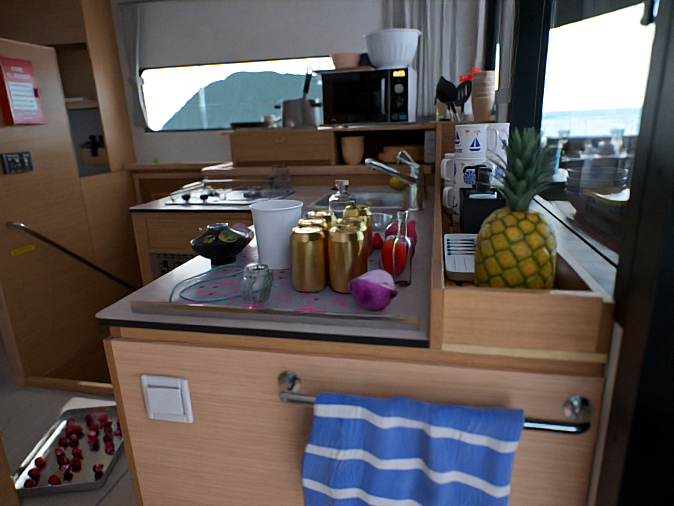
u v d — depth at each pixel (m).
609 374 0.585
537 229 0.624
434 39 2.414
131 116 2.966
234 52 2.704
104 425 1.830
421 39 2.410
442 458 0.607
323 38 2.574
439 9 2.374
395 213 1.493
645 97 0.496
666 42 0.454
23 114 2.085
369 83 2.139
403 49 2.085
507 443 0.583
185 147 2.948
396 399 0.620
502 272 0.644
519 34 1.324
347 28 2.531
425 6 2.388
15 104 2.044
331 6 2.516
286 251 0.945
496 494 0.604
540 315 0.588
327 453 0.649
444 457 0.608
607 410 0.588
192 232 1.773
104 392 2.093
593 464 0.633
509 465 0.593
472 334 0.615
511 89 1.434
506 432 0.580
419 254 1.034
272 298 0.796
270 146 2.299
